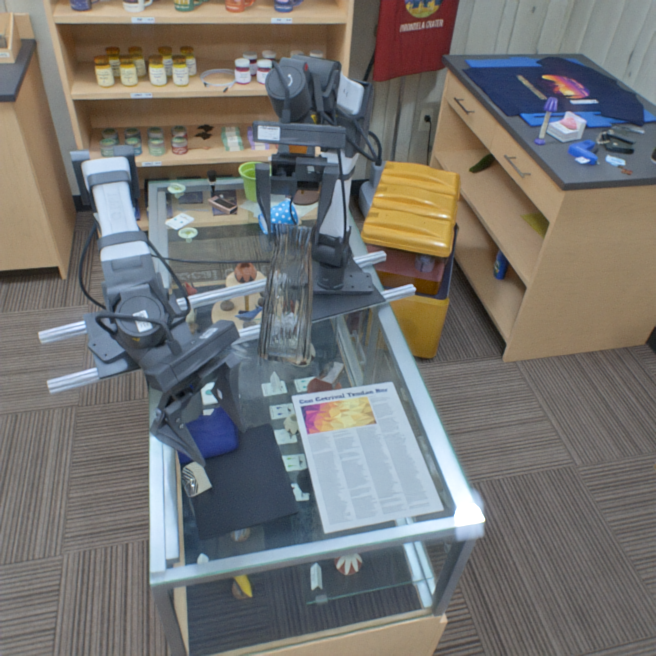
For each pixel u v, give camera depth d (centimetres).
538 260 231.5
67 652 170.2
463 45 316.9
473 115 272.0
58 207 286.5
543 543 204.9
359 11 293.8
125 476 212.4
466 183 296.3
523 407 248.8
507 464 227.5
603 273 242.8
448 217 239.5
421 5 275.9
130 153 91.8
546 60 289.8
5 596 180.1
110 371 119.1
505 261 286.4
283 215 159.0
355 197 360.7
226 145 289.3
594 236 227.8
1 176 246.2
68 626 175.2
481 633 181.9
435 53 296.7
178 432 77.7
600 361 272.1
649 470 230.1
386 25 270.9
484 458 228.8
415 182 256.3
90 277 289.9
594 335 269.0
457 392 252.3
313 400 120.7
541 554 201.9
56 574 185.9
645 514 215.9
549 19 318.1
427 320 246.5
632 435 242.1
